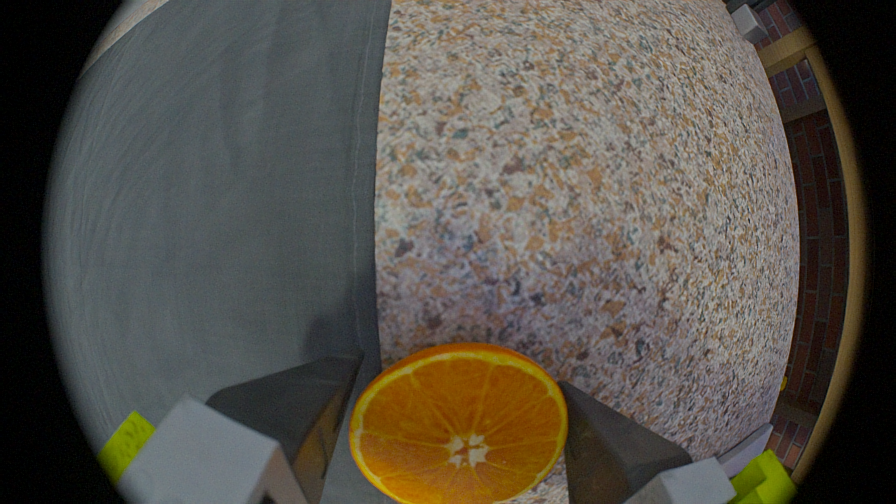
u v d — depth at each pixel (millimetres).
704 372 119
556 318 112
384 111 107
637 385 115
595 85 114
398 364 77
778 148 128
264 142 103
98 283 90
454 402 77
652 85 117
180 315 99
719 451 123
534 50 112
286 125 103
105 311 91
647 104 116
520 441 79
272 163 103
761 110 127
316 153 104
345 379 76
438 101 109
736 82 124
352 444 74
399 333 108
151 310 96
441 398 77
